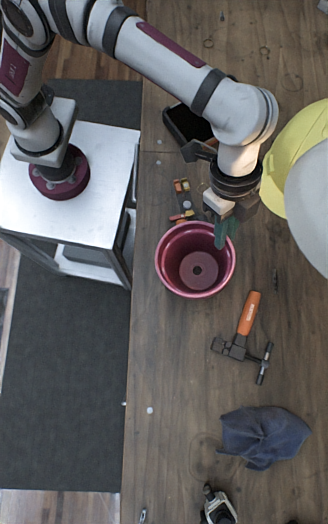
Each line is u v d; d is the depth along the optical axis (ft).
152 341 2.087
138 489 1.858
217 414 1.970
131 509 1.830
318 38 2.786
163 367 2.043
